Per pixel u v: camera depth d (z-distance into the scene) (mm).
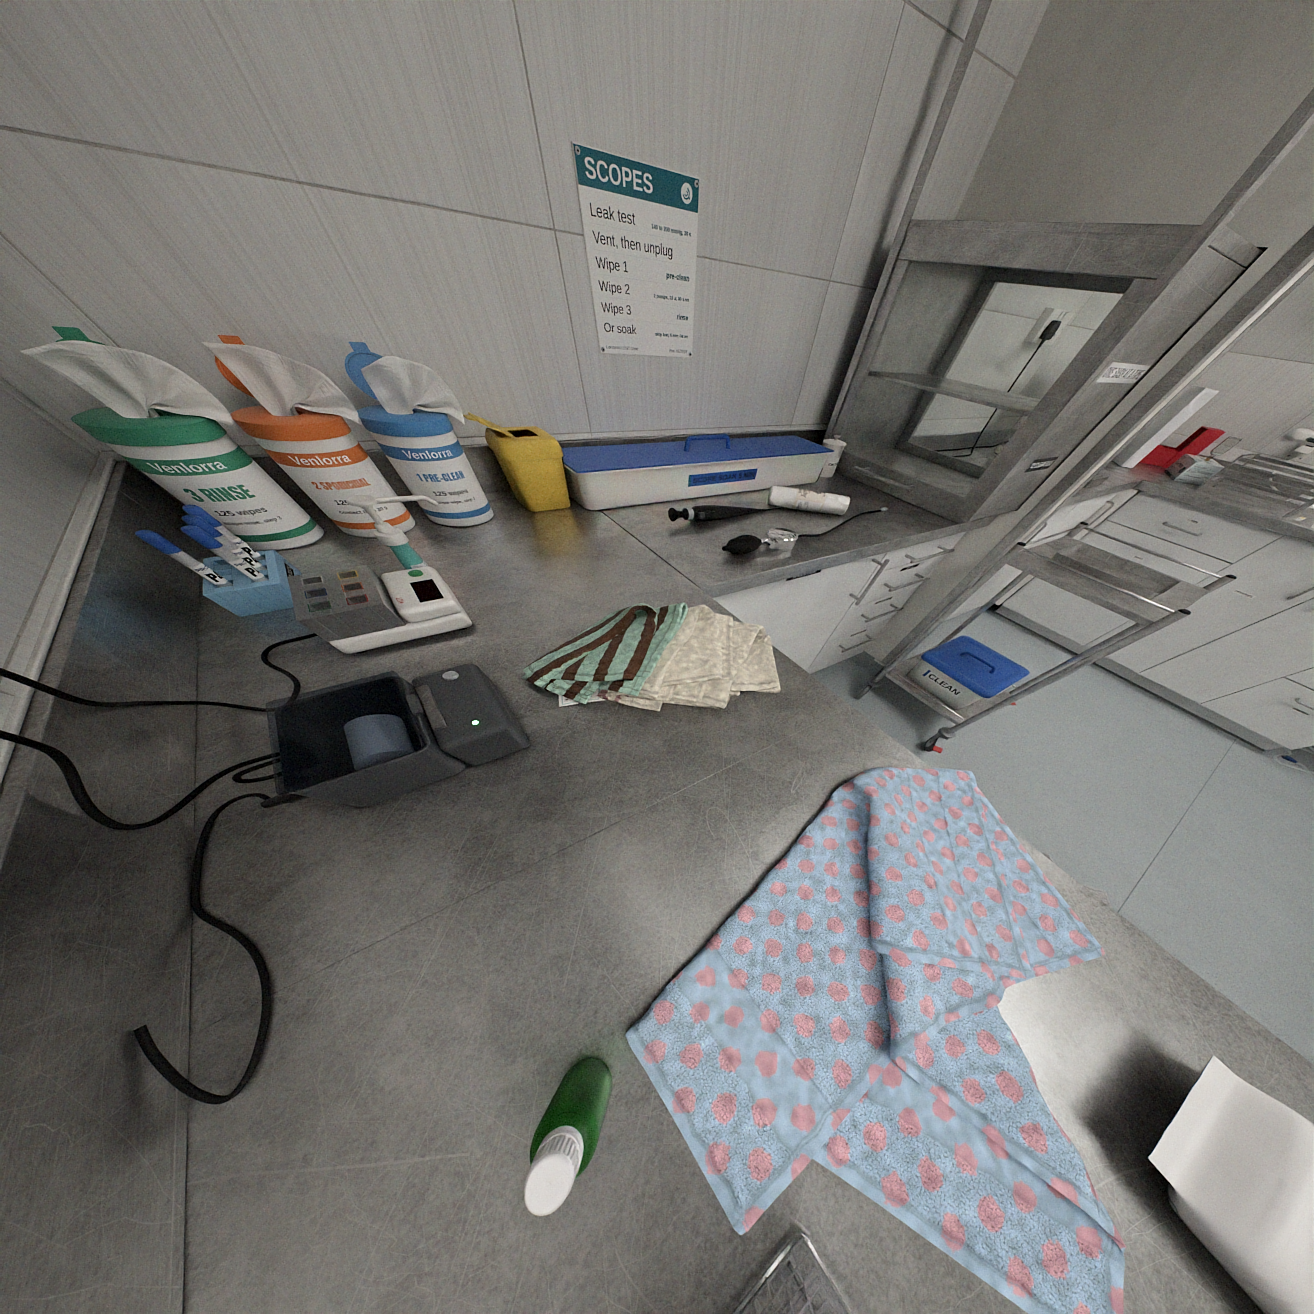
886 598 1230
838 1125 225
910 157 673
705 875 318
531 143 475
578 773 370
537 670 417
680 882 312
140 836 266
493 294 564
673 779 376
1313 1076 269
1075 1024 275
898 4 526
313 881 286
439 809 332
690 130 528
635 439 837
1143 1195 223
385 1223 191
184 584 470
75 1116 176
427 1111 216
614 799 355
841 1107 230
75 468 448
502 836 322
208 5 338
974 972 273
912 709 1605
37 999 186
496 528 679
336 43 375
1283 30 490
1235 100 533
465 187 478
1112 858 1235
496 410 681
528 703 421
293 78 379
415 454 550
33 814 225
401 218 474
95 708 291
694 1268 191
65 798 243
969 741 1516
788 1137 220
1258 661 1484
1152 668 1748
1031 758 1489
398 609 424
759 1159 214
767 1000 261
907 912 290
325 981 249
